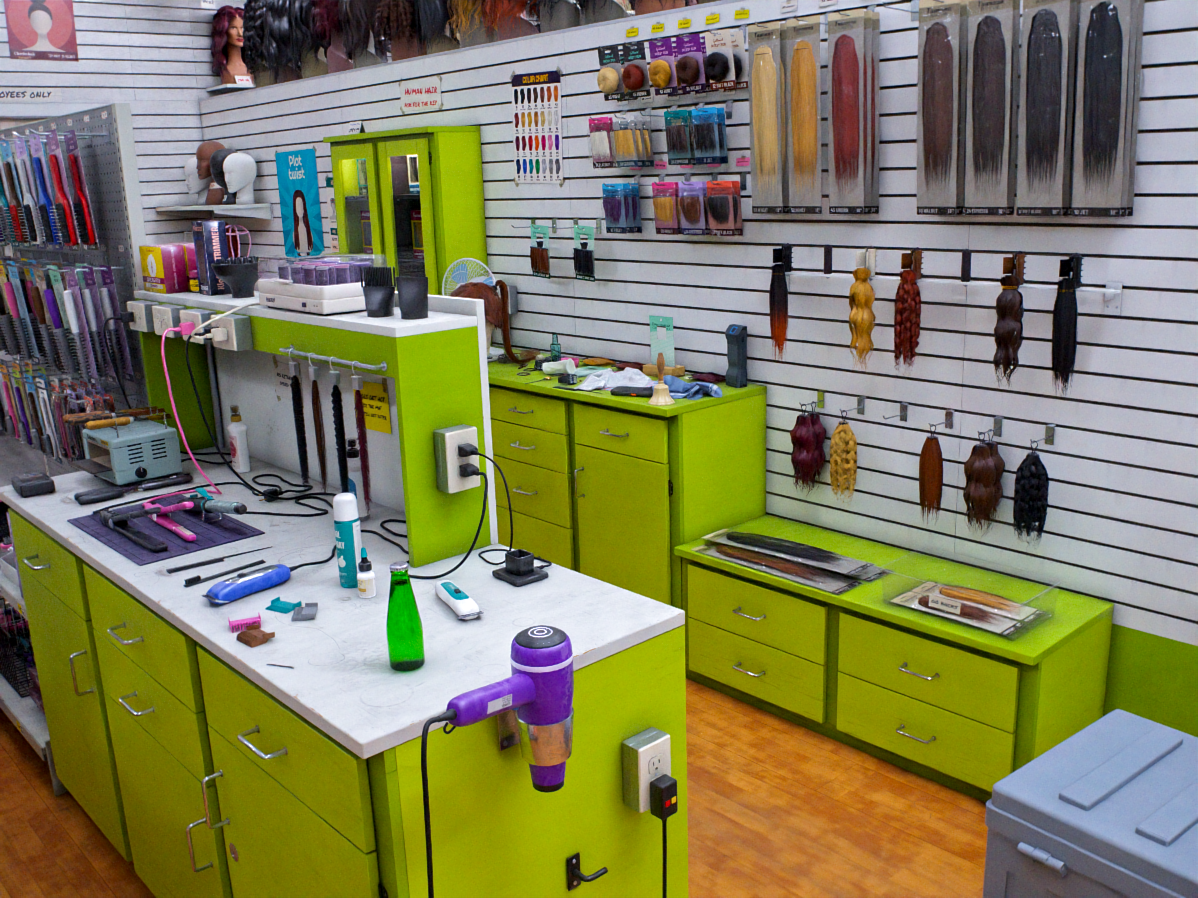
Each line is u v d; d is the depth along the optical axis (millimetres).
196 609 1910
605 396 3573
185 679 1953
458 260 4388
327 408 2601
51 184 3200
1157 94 2578
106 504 2575
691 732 3242
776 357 3605
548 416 3835
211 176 6225
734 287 3681
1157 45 2556
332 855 1611
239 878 1951
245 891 1941
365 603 1914
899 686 2932
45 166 2906
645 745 1764
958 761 2836
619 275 4083
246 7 5977
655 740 1778
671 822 1905
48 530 2430
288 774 1676
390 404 2381
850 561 3191
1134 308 2719
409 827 1512
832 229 3345
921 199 2981
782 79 3265
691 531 3517
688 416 3420
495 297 3998
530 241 4430
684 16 3612
